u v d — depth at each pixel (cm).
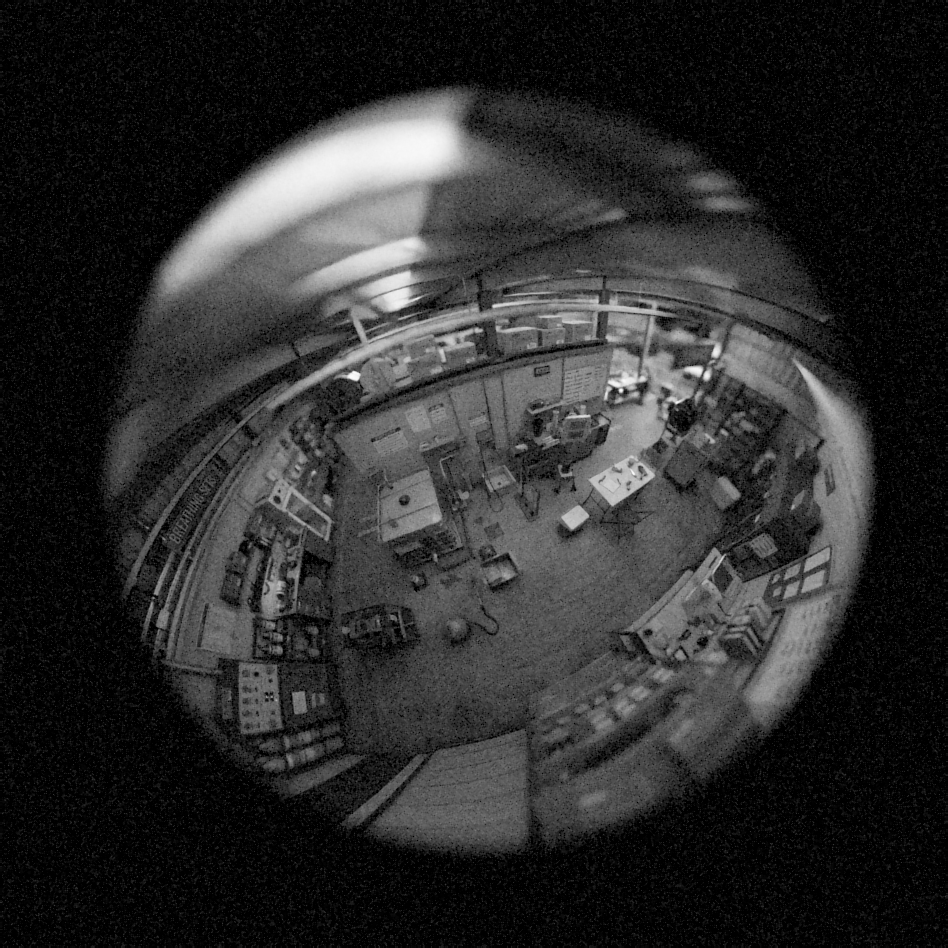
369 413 235.6
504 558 288.1
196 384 8.7
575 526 286.2
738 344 231.8
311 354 419.8
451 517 362.4
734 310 33.0
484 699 163.9
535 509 360.2
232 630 96.5
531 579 275.5
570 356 294.9
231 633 92.6
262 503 227.0
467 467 383.3
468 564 308.6
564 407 372.1
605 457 416.2
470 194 41.3
